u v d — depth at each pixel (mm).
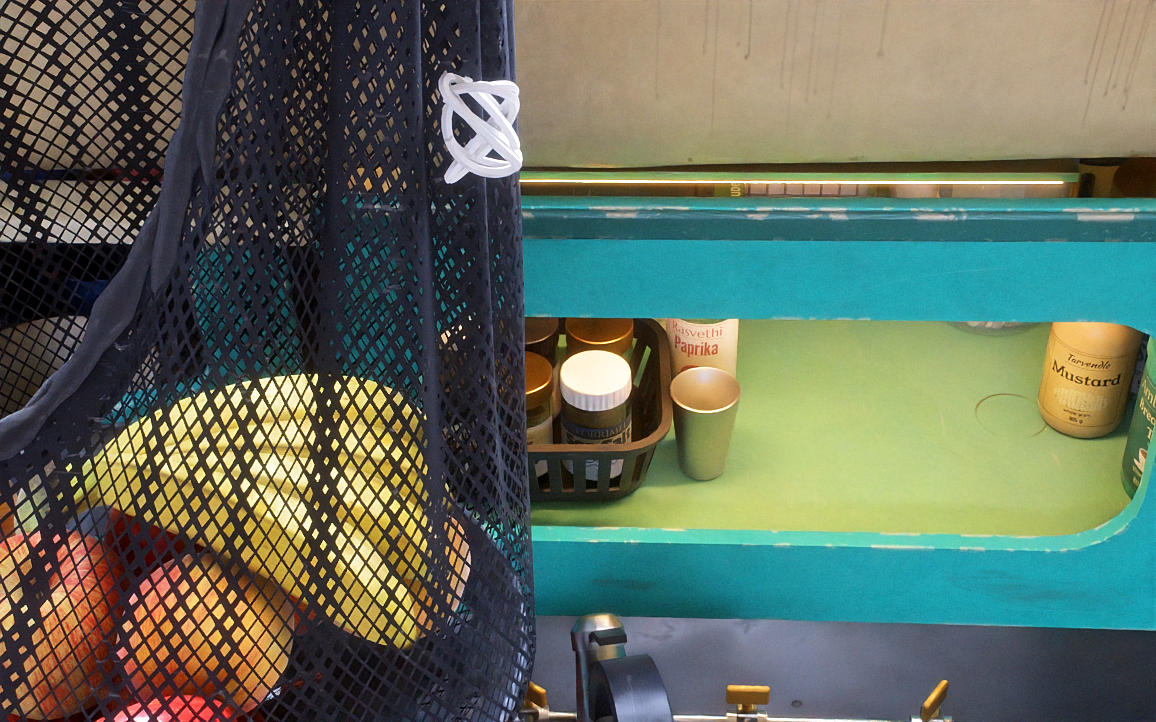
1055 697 1271
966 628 1232
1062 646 1238
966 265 905
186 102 524
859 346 1193
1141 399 1041
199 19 513
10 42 874
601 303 929
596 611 1075
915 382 1162
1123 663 1246
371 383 807
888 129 896
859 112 889
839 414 1139
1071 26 847
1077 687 1263
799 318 930
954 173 926
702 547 1037
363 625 752
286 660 756
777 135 901
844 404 1146
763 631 1243
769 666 1265
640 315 933
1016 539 1034
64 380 574
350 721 856
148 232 549
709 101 885
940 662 1254
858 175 929
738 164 937
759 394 1156
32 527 776
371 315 580
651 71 873
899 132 897
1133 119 888
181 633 611
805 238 891
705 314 931
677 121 896
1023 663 1251
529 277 920
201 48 516
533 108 893
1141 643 1233
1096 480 1087
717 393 1085
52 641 740
